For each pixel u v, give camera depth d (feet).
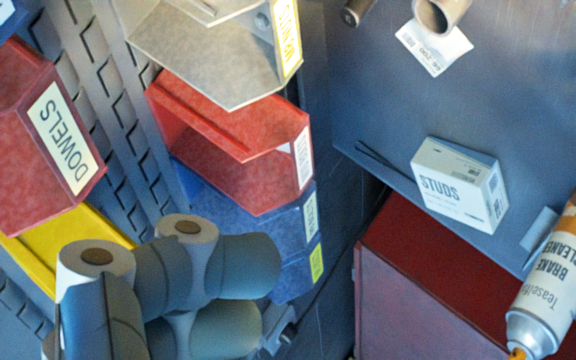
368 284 5.086
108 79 2.277
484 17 2.555
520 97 2.713
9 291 2.336
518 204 3.223
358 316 5.616
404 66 3.129
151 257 0.801
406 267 4.563
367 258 4.758
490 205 3.146
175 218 0.895
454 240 4.604
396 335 5.431
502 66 2.667
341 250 5.606
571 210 2.530
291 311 4.743
